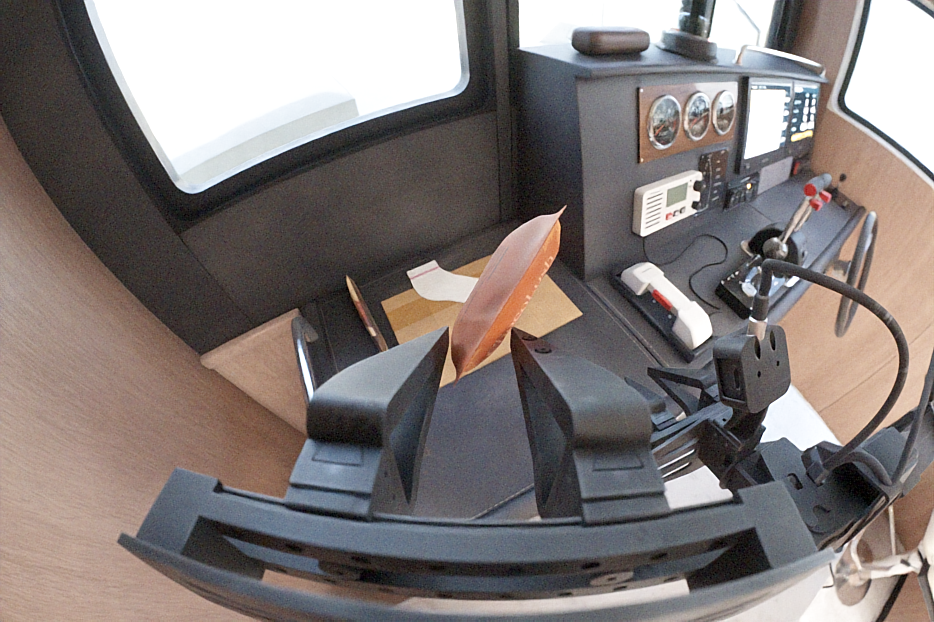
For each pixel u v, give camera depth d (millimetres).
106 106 235
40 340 199
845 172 732
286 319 600
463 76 489
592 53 393
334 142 457
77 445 212
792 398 562
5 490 94
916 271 571
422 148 515
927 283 534
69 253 273
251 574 65
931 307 532
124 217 332
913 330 624
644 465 65
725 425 191
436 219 636
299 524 55
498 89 494
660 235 626
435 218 633
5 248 154
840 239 612
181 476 59
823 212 702
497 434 446
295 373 732
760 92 518
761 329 157
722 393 180
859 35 441
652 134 467
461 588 65
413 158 521
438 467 424
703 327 460
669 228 628
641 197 521
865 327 838
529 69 449
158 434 364
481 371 507
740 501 56
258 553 67
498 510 379
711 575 59
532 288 138
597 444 70
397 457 101
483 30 418
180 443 404
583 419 70
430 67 1550
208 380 563
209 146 887
